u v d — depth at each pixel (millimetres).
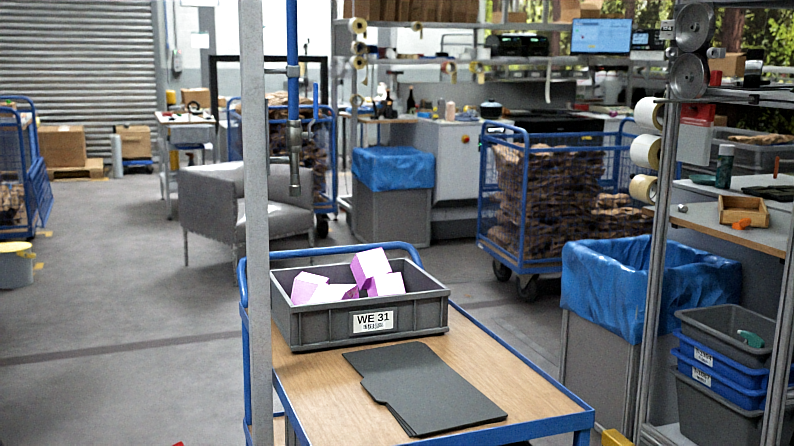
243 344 2059
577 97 7380
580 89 7321
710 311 2859
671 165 2689
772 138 4800
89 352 3943
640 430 2923
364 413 1461
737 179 3461
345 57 6246
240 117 6098
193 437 3111
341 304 1736
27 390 3515
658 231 2742
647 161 2719
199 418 3267
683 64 2513
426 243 6017
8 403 3390
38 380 3618
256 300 1526
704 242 3230
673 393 3065
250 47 1411
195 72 9983
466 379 1615
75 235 6288
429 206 5953
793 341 2266
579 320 3276
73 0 9216
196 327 4300
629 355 2948
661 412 3065
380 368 1635
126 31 9496
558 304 4755
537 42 6656
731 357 2590
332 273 2023
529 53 6648
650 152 2707
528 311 4623
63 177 8910
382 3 6072
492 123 4868
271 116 6011
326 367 1665
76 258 5630
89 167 8750
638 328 2897
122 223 6718
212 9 9880
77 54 9361
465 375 1634
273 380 1623
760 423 2550
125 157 9060
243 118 1453
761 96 2271
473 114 6330
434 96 6771
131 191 8142
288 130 1481
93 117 9584
